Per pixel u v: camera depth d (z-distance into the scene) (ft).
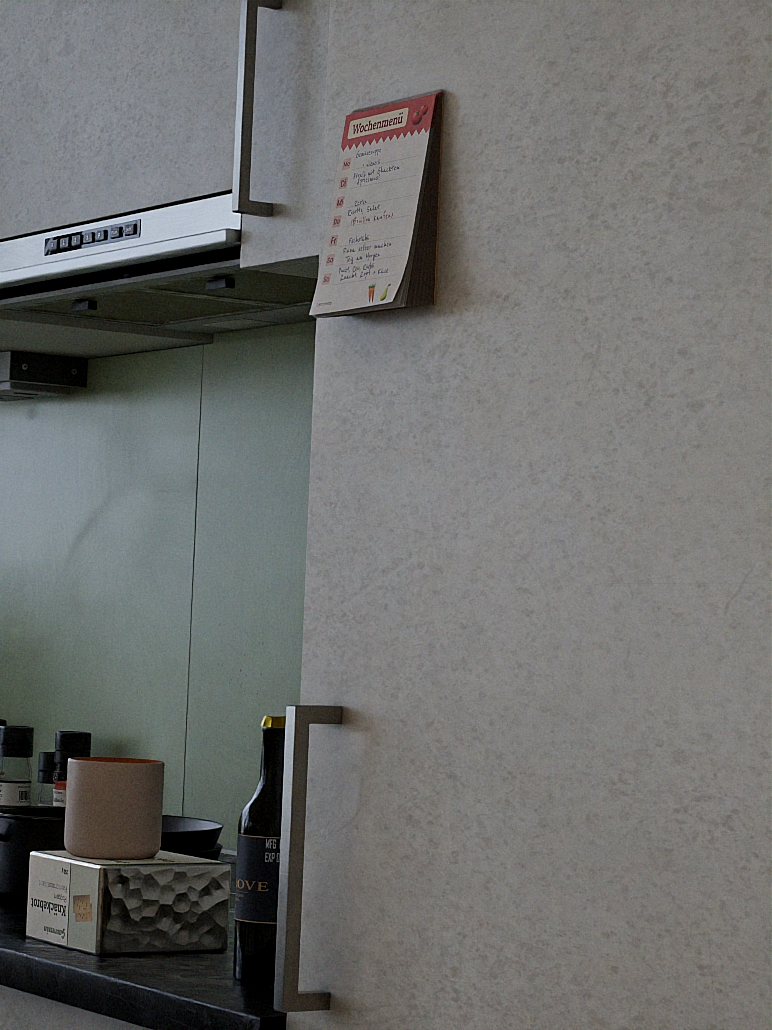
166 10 8.757
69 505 11.412
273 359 10.127
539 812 5.299
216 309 9.745
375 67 5.935
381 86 5.911
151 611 10.781
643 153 5.152
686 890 4.926
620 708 5.112
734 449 4.888
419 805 5.635
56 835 8.155
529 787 5.330
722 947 4.837
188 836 9.143
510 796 5.379
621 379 5.167
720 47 4.985
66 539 11.417
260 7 8.258
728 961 4.822
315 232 7.924
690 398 4.997
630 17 5.208
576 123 5.329
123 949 6.979
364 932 5.775
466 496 5.561
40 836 8.161
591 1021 5.129
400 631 5.729
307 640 6.028
